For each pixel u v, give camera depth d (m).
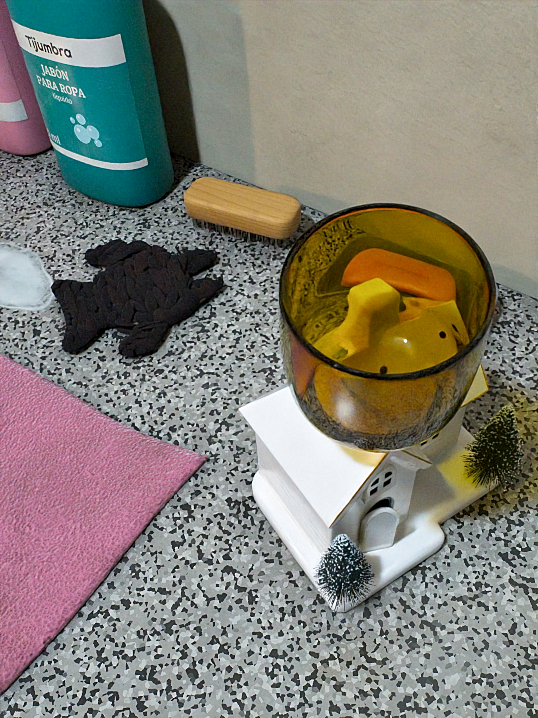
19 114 0.632
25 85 0.619
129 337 0.497
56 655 0.367
